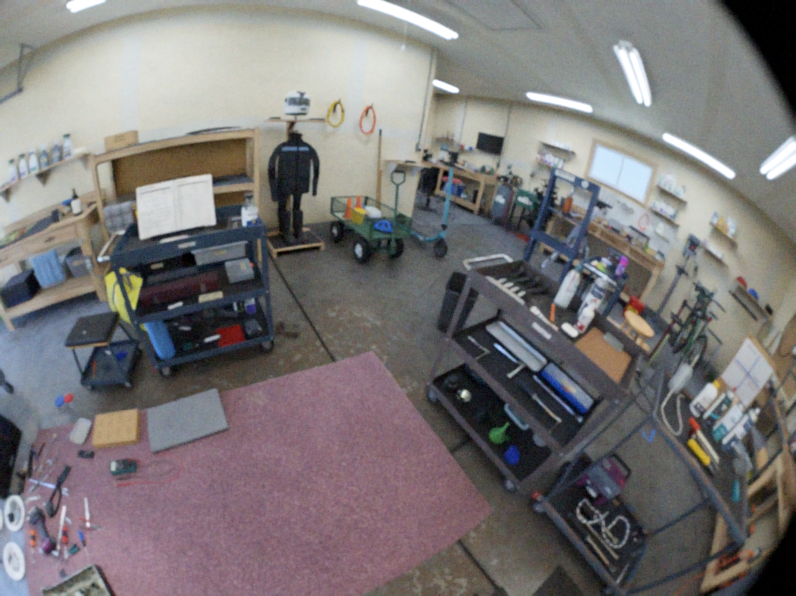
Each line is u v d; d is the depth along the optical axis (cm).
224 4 130.7
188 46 146.1
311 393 151.1
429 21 168.5
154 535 72.8
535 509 96.7
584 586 56.7
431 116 594.3
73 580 34.3
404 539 91.2
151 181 209.7
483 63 259.8
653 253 266.3
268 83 209.8
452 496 107.8
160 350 133.1
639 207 268.8
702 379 173.4
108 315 122.4
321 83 233.0
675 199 204.4
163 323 129.8
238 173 254.5
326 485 109.7
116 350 140.5
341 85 243.2
